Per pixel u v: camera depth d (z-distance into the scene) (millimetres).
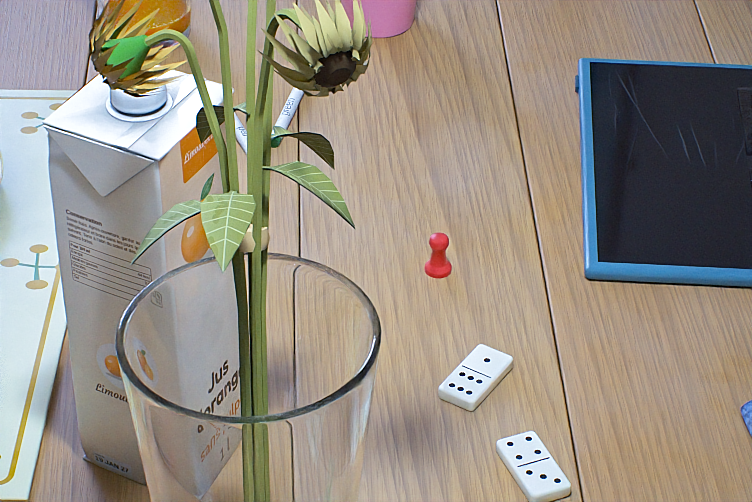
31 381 1092
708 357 1121
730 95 1327
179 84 939
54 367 1102
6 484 1026
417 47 1393
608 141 1281
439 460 1051
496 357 1107
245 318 831
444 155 1284
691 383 1103
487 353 1110
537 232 1218
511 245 1205
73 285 968
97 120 914
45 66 1368
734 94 1328
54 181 932
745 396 1094
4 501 1018
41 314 1140
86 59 1376
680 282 1172
